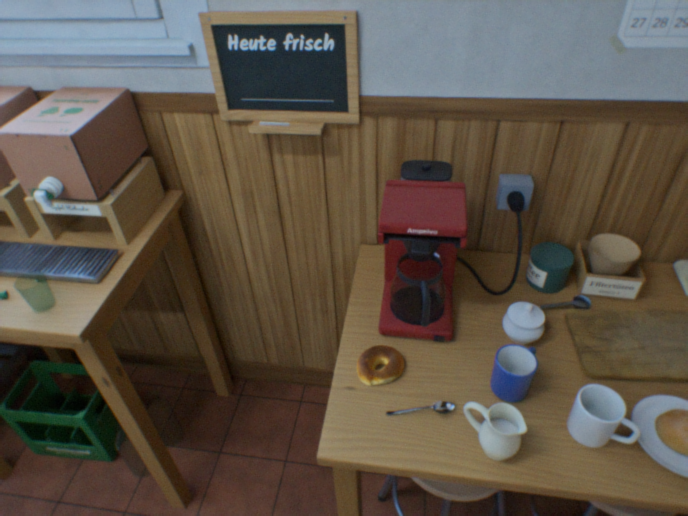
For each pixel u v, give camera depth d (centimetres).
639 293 122.4
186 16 110.2
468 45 105.4
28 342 113.6
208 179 139.1
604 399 93.6
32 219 127.0
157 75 121.2
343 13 103.7
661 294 121.8
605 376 103.3
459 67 108.6
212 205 144.9
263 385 196.9
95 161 111.6
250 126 119.4
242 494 164.5
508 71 107.5
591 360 105.9
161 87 123.1
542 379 105.0
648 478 88.2
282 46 111.0
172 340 191.7
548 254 121.8
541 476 89.4
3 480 171.3
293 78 115.4
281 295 165.3
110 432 171.9
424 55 108.1
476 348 112.0
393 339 115.2
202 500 163.6
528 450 93.3
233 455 175.1
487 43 104.5
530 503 144.6
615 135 112.8
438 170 108.7
